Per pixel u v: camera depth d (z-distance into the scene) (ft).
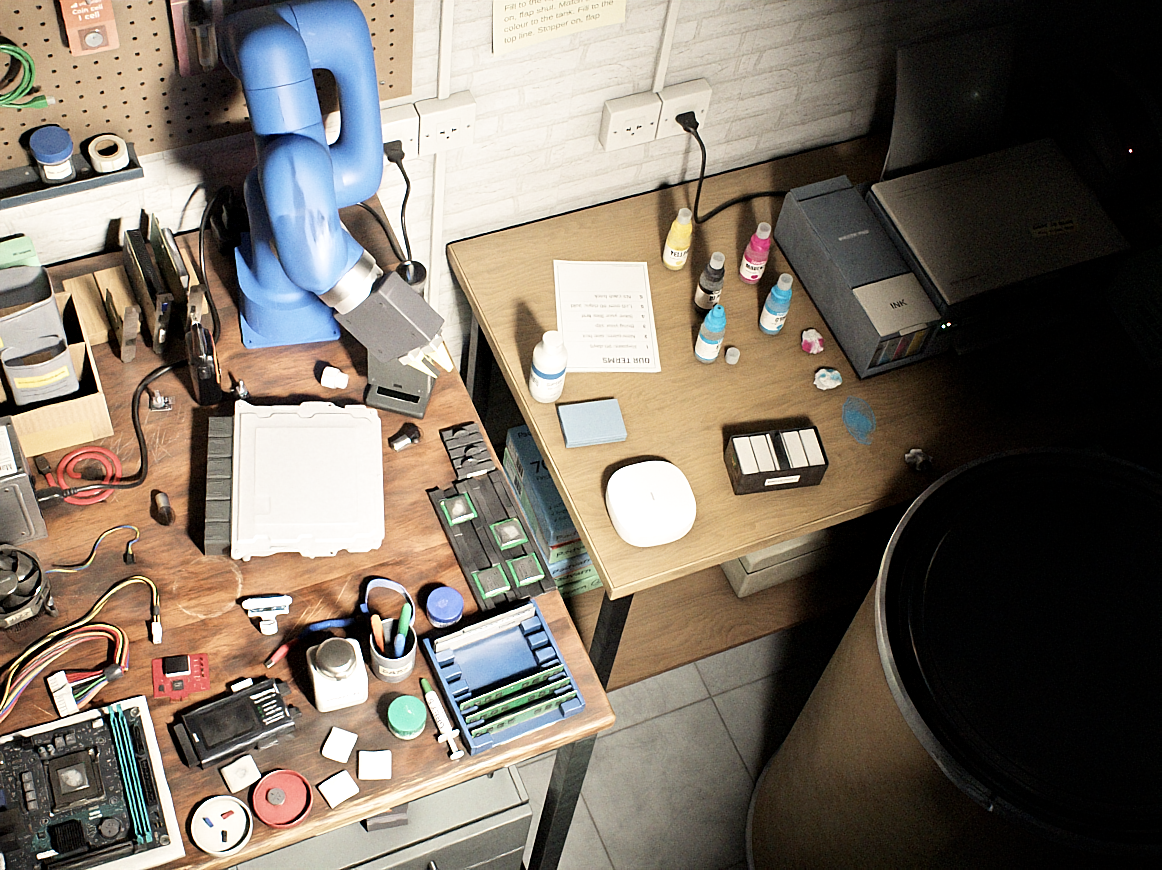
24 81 6.050
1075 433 7.967
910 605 6.786
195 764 5.933
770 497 7.570
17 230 6.961
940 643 6.702
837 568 9.518
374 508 6.513
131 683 6.116
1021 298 7.913
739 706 9.677
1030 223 7.986
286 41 5.702
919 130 8.130
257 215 6.455
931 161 8.298
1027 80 9.209
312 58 6.049
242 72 5.755
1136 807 6.398
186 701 6.099
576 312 8.049
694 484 7.566
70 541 6.419
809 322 8.174
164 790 5.869
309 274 5.829
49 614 6.237
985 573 6.912
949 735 6.522
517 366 7.838
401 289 6.063
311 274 5.829
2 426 6.112
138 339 6.988
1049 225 7.992
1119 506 7.175
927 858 7.085
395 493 6.693
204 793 5.910
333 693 6.002
